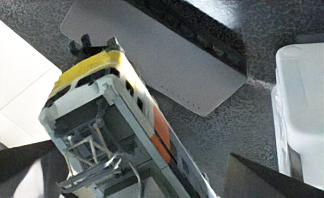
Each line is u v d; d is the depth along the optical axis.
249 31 0.267
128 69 0.079
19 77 1.822
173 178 0.072
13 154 0.069
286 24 0.257
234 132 0.327
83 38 0.085
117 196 0.071
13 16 0.311
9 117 2.029
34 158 0.068
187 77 0.272
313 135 0.177
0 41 1.714
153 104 0.083
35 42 0.321
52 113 0.069
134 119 0.069
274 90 0.274
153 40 0.260
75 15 0.264
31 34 0.317
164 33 0.255
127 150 0.068
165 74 0.275
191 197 0.074
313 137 0.176
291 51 0.246
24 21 0.311
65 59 0.324
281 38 0.264
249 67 0.284
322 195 0.062
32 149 0.074
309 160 0.182
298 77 0.221
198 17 0.270
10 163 0.063
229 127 0.325
